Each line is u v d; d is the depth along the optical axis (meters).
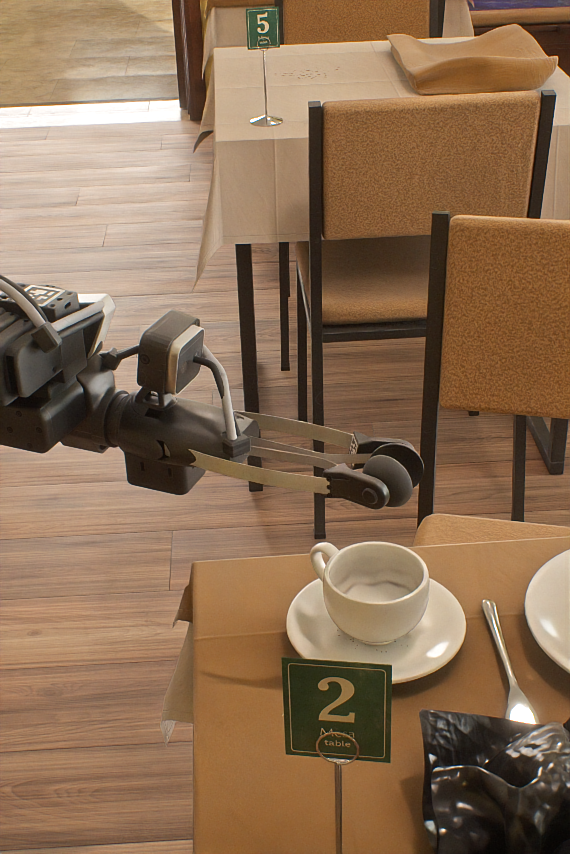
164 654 2.071
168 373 0.864
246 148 2.105
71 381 0.895
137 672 2.033
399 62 2.487
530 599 0.946
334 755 0.660
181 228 3.829
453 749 0.801
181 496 2.495
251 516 2.424
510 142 1.980
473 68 2.296
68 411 0.889
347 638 0.932
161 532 2.385
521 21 4.298
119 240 3.756
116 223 3.886
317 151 1.968
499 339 1.500
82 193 4.148
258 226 2.169
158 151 4.533
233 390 2.886
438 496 2.465
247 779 0.822
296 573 1.020
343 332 2.195
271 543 2.342
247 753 0.843
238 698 0.891
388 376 2.923
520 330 1.490
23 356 0.812
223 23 3.450
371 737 0.649
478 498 2.455
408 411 2.772
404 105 1.928
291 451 0.884
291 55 2.621
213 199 2.130
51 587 2.243
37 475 2.583
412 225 2.069
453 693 0.888
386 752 0.654
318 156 1.974
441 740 0.796
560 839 0.727
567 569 0.985
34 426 0.869
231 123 2.187
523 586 0.995
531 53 2.393
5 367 0.813
